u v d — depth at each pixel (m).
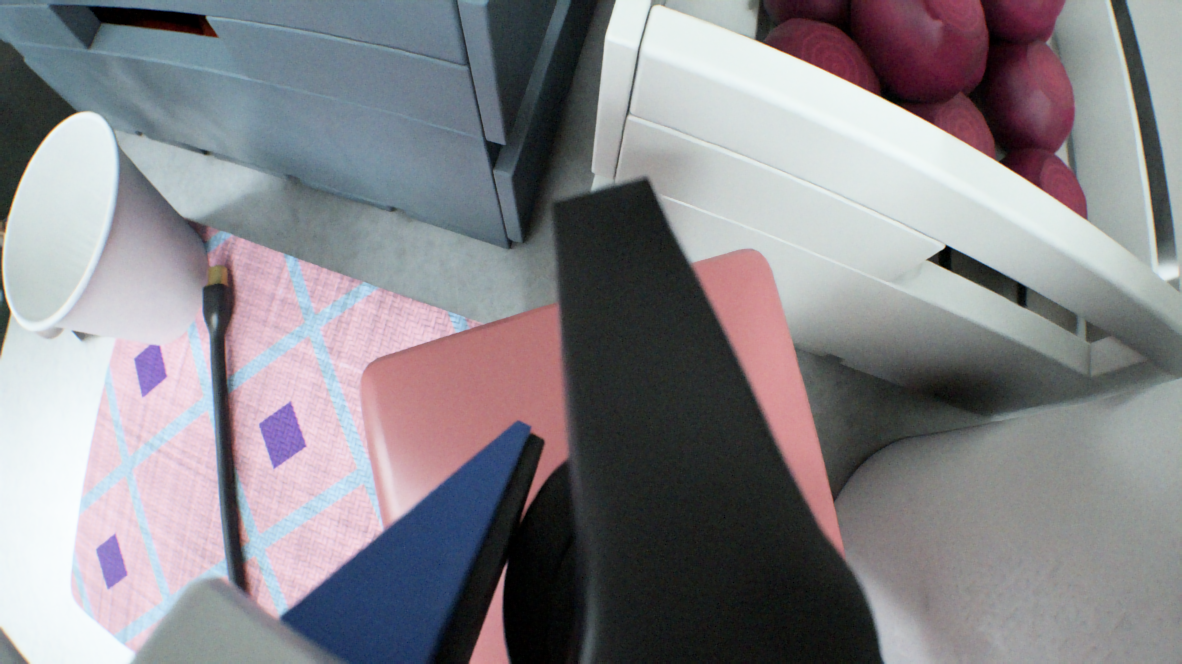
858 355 0.212
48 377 0.183
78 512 0.175
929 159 0.101
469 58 0.113
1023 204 0.103
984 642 0.106
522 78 0.141
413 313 0.211
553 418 0.081
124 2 0.108
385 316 0.210
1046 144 0.218
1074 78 0.263
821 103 0.100
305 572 0.186
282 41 0.120
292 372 0.201
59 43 0.133
